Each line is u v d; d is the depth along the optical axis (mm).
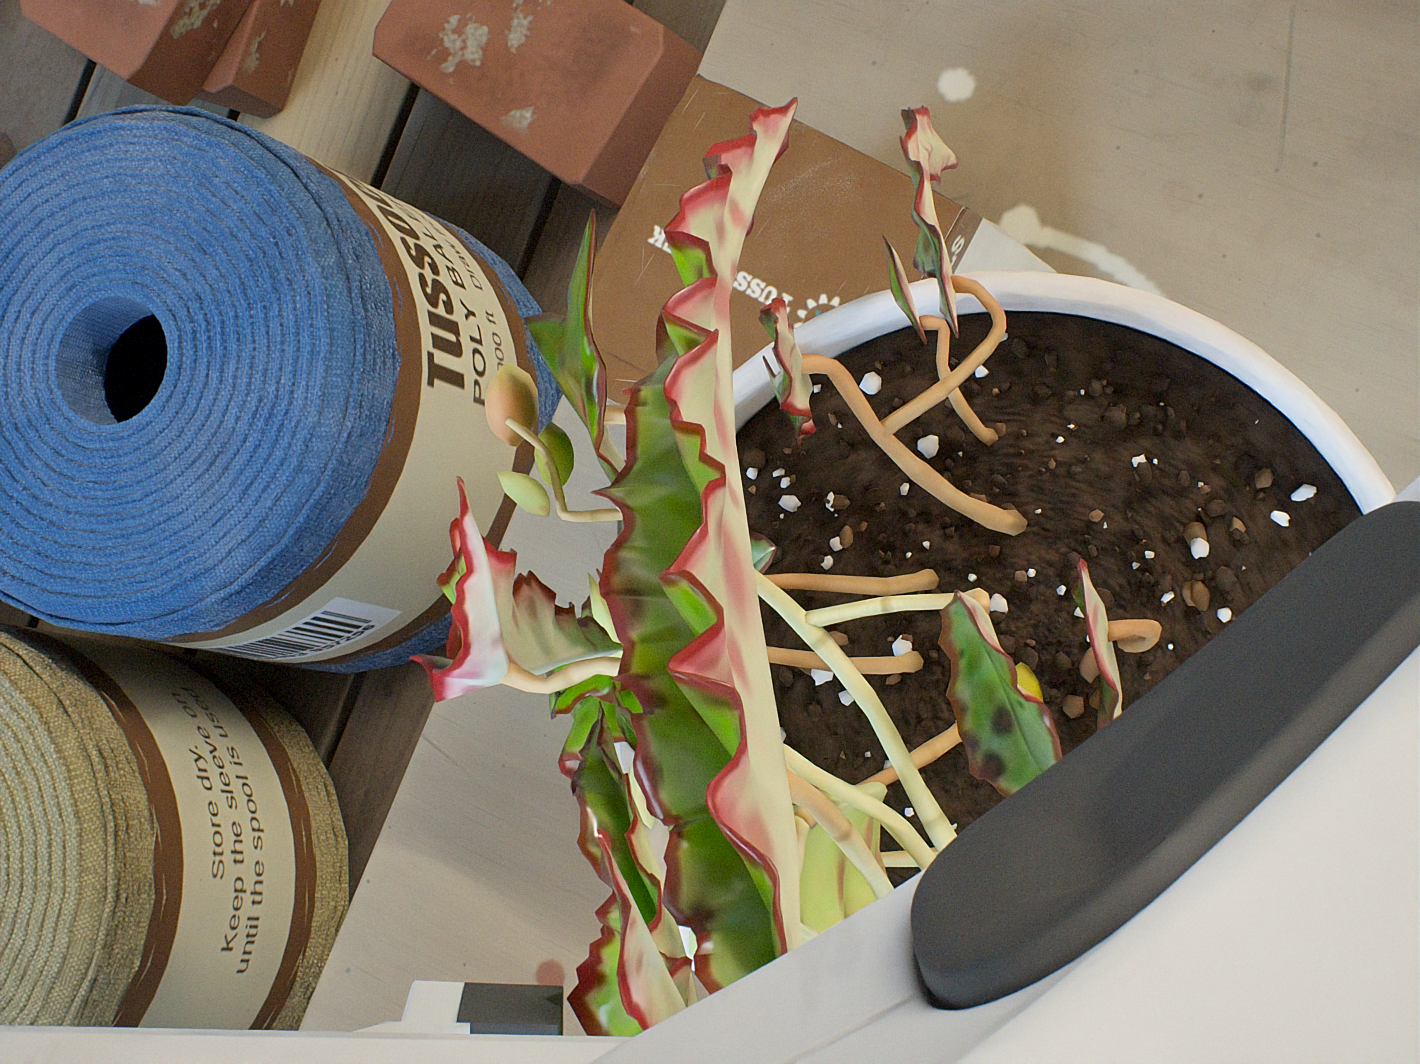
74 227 1433
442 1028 281
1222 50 845
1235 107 841
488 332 1511
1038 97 863
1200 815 124
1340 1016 121
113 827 1396
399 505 1442
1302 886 121
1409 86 824
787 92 892
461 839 899
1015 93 865
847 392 410
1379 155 824
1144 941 120
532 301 1591
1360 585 136
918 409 417
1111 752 143
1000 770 388
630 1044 145
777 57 894
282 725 1596
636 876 427
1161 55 851
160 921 1430
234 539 1377
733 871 307
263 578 1397
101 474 1409
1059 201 856
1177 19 851
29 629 1492
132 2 1591
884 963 138
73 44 1601
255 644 1485
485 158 1632
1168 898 121
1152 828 132
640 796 453
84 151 1436
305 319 1379
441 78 1582
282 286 1387
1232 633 143
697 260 346
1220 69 844
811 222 764
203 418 1391
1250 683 138
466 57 1578
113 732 1432
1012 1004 123
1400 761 122
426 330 1444
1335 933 121
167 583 1387
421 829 904
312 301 1380
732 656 316
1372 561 137
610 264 783
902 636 465
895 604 378
